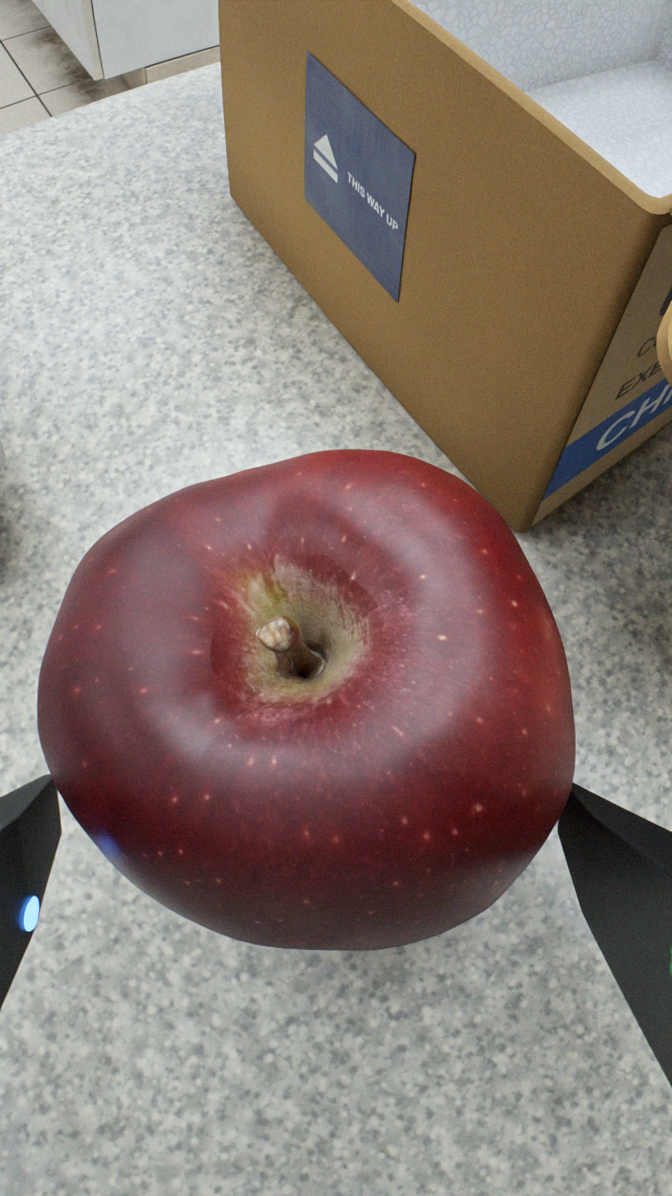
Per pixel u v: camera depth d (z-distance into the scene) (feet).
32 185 0.642
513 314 0.468
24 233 0.608
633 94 1.008
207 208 0.710
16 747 0.383
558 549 0.631
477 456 0.600
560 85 0.955
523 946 0.434
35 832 0.231
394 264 0.540
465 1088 0.364
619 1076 0.396
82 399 0.544
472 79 0.388
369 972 0.391
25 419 0.513
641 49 1.033
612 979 0.437
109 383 0.562
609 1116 0.377
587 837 0.328
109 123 0.729
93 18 3.674
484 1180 0.331
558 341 0.450
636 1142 0.371
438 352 0.560
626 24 0.960
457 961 0.414
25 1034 0.289
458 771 0.248
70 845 0.364
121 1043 0.309
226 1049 0.331
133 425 0.550
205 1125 0.299
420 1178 0.321
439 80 0.407
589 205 0.377
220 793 0.215
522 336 0.473
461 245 0.470
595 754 0.536
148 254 0.651
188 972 0.350
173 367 0.595
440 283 0.510
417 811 0.235
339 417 0.630
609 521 0.665
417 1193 0.315
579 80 0.978
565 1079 0.386
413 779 0.239
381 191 0.504
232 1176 0.287
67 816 0.373
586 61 0.961
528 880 0.463
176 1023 0.329
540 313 0.449
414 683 0.261
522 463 0.554
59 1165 0.256
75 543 0.478
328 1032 0.359
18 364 0.535
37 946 0.321
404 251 0.523
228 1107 0.310
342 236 0.579
